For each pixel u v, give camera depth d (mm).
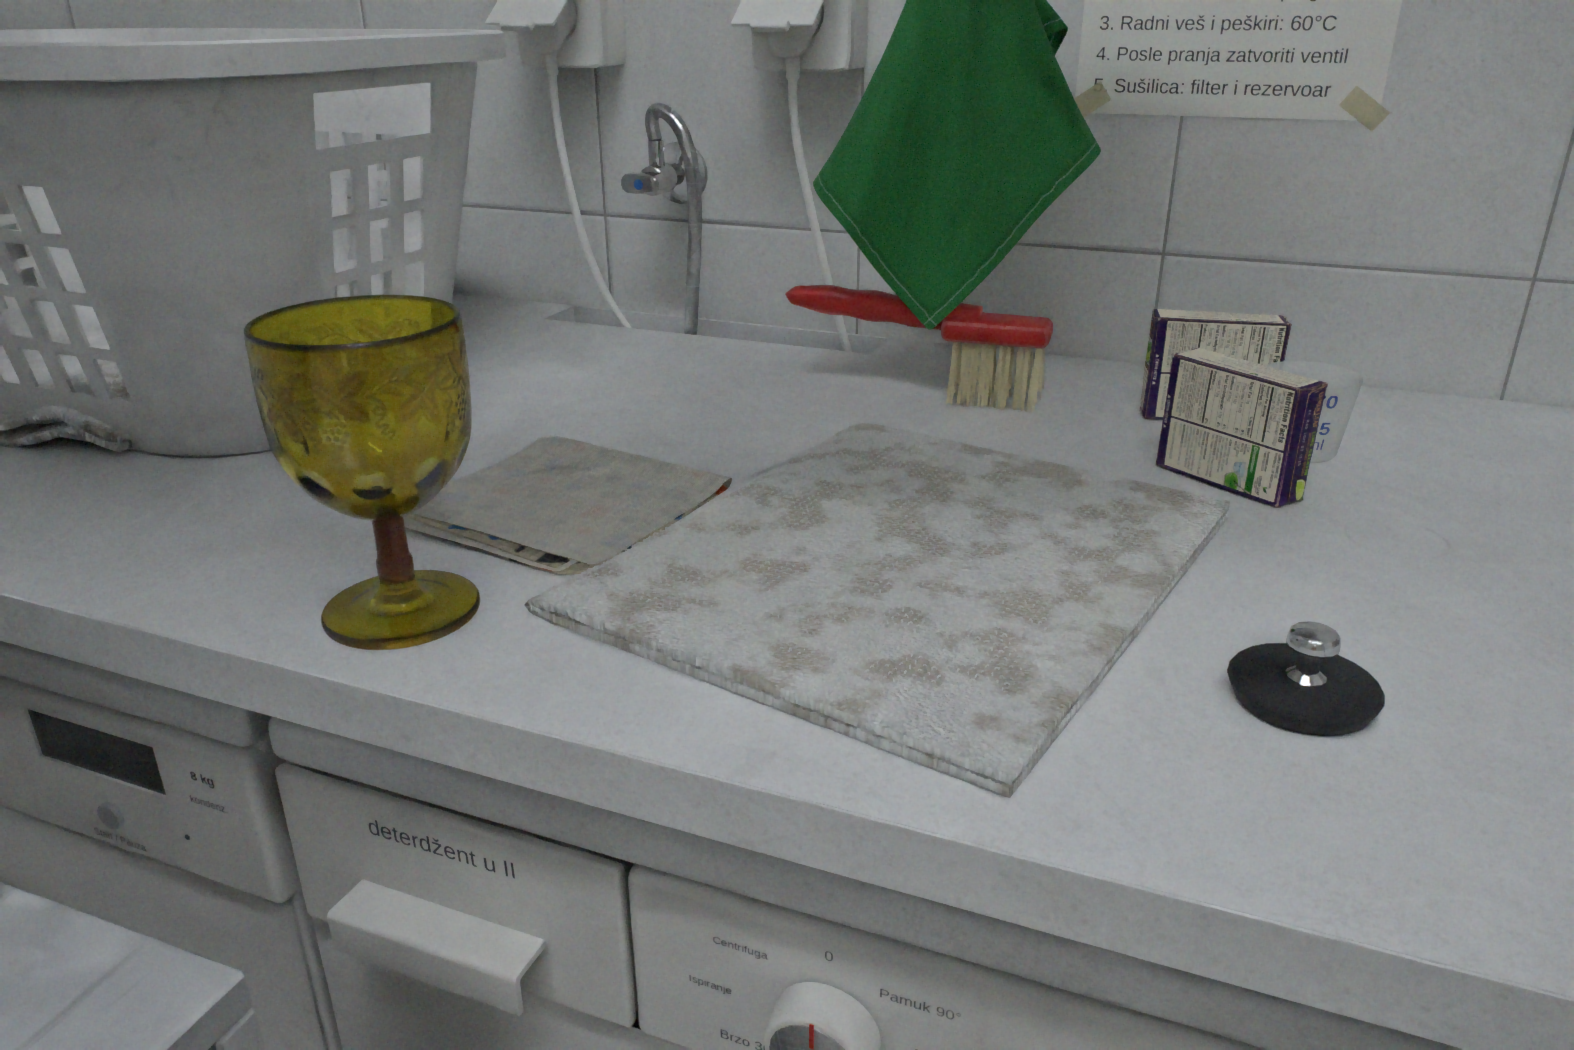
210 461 728
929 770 431
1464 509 650
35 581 576
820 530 607
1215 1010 408
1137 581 547
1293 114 809
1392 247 819
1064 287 919
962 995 450
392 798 547
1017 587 546
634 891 501
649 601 533
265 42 604
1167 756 438
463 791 522
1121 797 416
